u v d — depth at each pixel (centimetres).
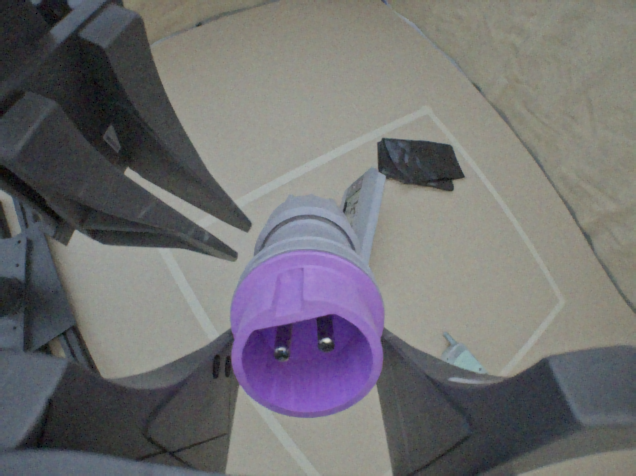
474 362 49.1
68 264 47.1
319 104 62.6
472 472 5.3
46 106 7.1
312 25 70.3
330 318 11.2
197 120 58.1
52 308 41.4
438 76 70.5
